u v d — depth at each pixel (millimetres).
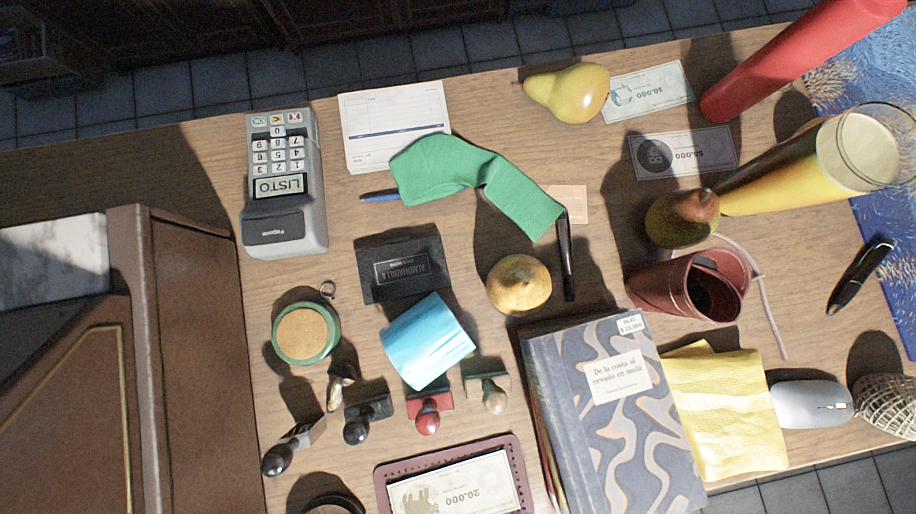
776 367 372
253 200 348
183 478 243
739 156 408
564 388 285
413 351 285
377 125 381
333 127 399
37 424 170
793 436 362
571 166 400
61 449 177
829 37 282
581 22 1514
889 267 389
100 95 1401
